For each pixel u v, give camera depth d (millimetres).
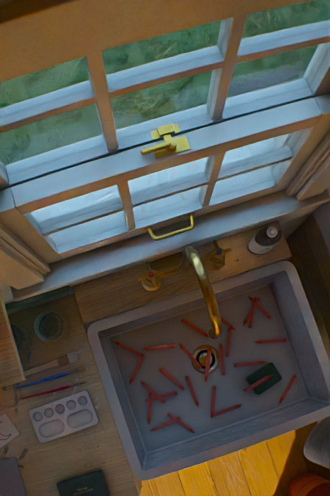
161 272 1318
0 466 1324
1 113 628
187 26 409
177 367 1611
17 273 1030
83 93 633
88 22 365
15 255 956
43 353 1394
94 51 404
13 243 893
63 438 1345
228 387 1597
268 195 1227
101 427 1352
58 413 1345
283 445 2189
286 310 1557
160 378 1603
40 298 1356
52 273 1187
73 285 1419
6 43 356
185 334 1632
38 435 1331
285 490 2145
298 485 2032
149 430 1569
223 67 659
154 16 383
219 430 1563
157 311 1419
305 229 1647
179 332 1634
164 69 640
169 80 651
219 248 1328
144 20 384
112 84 636
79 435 1347
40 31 356
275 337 1630
